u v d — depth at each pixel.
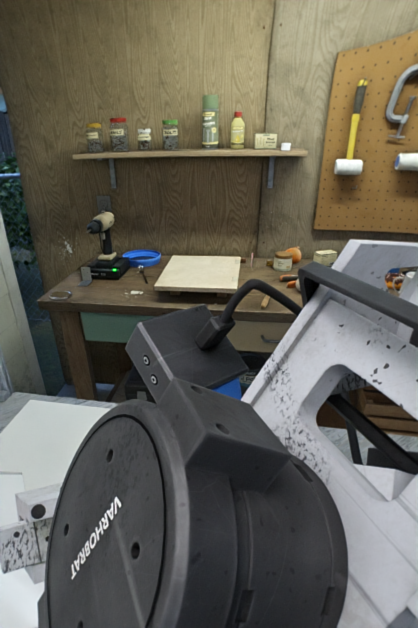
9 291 1.873
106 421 0.096
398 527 0.079
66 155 1.781
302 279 0.113
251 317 1.352
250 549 0.071
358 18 1.388
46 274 2.124
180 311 0.184
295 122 1.558
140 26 1.486
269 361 0.123
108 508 0.081
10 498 0.479
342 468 0.094
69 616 0.081
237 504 0.073
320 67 1.452
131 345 0.181
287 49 1.443
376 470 0.096
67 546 0.092
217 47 1.474
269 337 1.411
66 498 0.102
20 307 1.974
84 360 1.643
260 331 1.404
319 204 1.682
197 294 1.485
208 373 0.171
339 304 0.110
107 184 1.820
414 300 0.123
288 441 0.110
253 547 0.071
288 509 0.081
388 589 0.077
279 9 1.401
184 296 1.471
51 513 0.176
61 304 1.460
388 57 1.399
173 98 1.589
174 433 0.073
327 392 0.112
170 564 0.060
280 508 0.080
